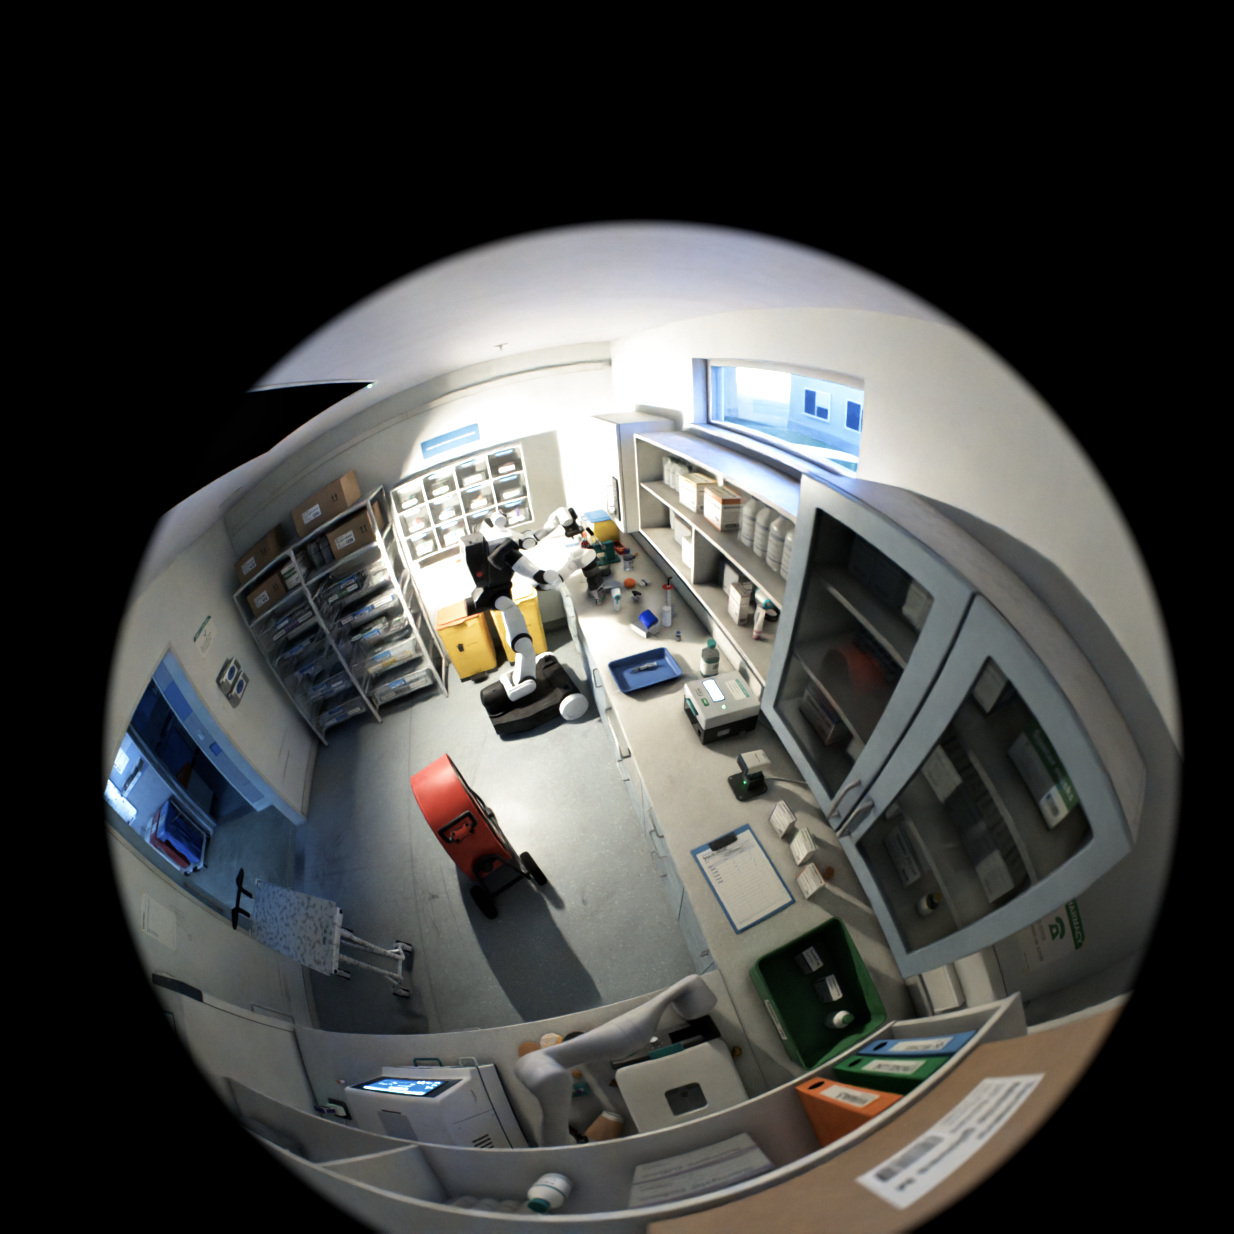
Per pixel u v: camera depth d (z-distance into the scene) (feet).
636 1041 2.361
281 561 5.946
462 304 0.916
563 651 11.039
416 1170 1.024
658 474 5.195
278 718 7.617
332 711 8.913
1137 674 0.561
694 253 0.535
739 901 4.258
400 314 0.630
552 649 11.118
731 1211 0.512
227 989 2.749
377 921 6.913
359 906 7.071
